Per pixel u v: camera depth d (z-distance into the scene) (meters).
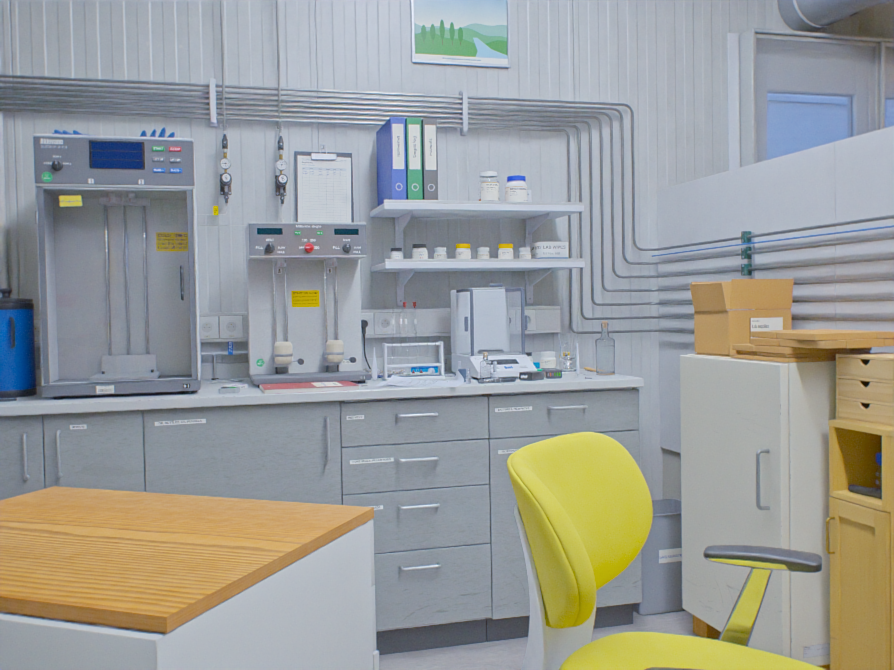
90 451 2.623
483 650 2.966
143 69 3.313
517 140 3.710
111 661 1.091
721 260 3.415
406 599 2.890
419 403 2.885
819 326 2.879
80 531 1.516
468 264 3.344
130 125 3.306
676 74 3.897
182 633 1.113
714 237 3.458
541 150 3.739
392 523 2.871
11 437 2.565
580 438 1.572
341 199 3.507
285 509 1.651
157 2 3.320
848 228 2.737
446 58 3.614
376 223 3.561
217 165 3.392
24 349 2.795
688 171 3.925
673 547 3.274
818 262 2.831
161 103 3.300
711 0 3.934
